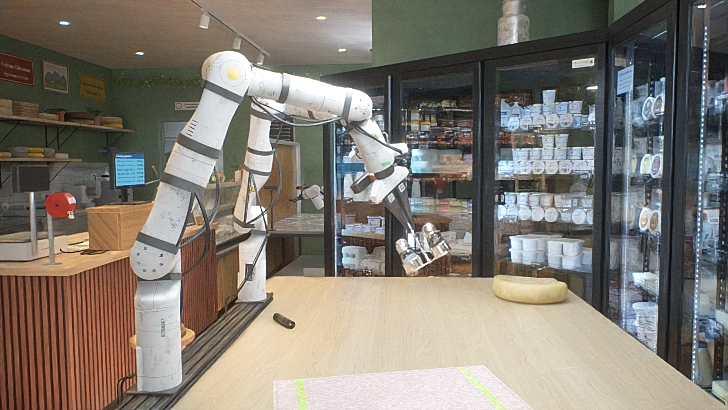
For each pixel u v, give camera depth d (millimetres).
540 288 2024
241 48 6664
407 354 1512
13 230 5212
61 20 5329
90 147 7498
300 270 6262
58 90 6807
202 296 4488
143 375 1185
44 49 6564
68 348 2760
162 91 7985
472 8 4195
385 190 1423
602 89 2480
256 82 1255
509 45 2782
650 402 1199
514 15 3003
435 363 1442
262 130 1829
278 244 7059
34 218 2903
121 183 3423
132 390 1191
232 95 1163
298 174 7246
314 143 7846
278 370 1401
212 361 1440
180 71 7941
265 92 1265
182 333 3144
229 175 7987
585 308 1977
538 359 1467
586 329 1728
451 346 1576
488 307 2000
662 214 1896
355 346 1581
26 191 2832
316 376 1359
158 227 1152
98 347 3006
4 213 5713
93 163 7557
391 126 3364
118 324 3209
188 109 7966
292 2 4789
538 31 4165
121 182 3423
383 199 1435
